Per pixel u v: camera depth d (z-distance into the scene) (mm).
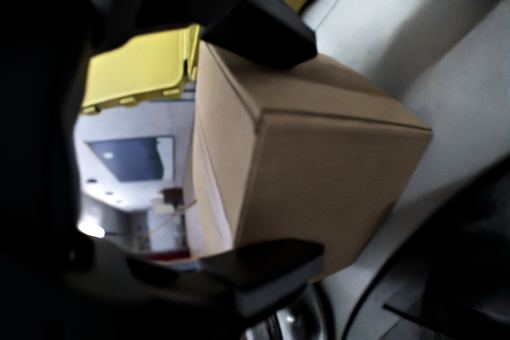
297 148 55
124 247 11369
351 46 133
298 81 69
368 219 102
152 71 300
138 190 7131
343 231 97
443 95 77
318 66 97
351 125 58
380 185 86
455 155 74
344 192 76
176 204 7544
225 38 61
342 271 155
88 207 6417
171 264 3065
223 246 84
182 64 278
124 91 291
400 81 101
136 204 9788
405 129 72
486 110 56
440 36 72
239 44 64
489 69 51
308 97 60
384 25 104
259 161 53
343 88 78
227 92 69
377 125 63
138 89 267
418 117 93
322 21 159
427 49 81
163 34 312
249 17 51
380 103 81
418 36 84
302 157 57
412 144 80
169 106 2841
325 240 94
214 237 101
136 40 306
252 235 71
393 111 80
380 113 70
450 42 67
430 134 83
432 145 86
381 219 113
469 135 66
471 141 65
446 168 79
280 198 64
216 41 62
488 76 52
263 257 60
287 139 52
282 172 58
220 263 56
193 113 3161
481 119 59
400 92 102
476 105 60
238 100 59
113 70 294
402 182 97
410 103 97
